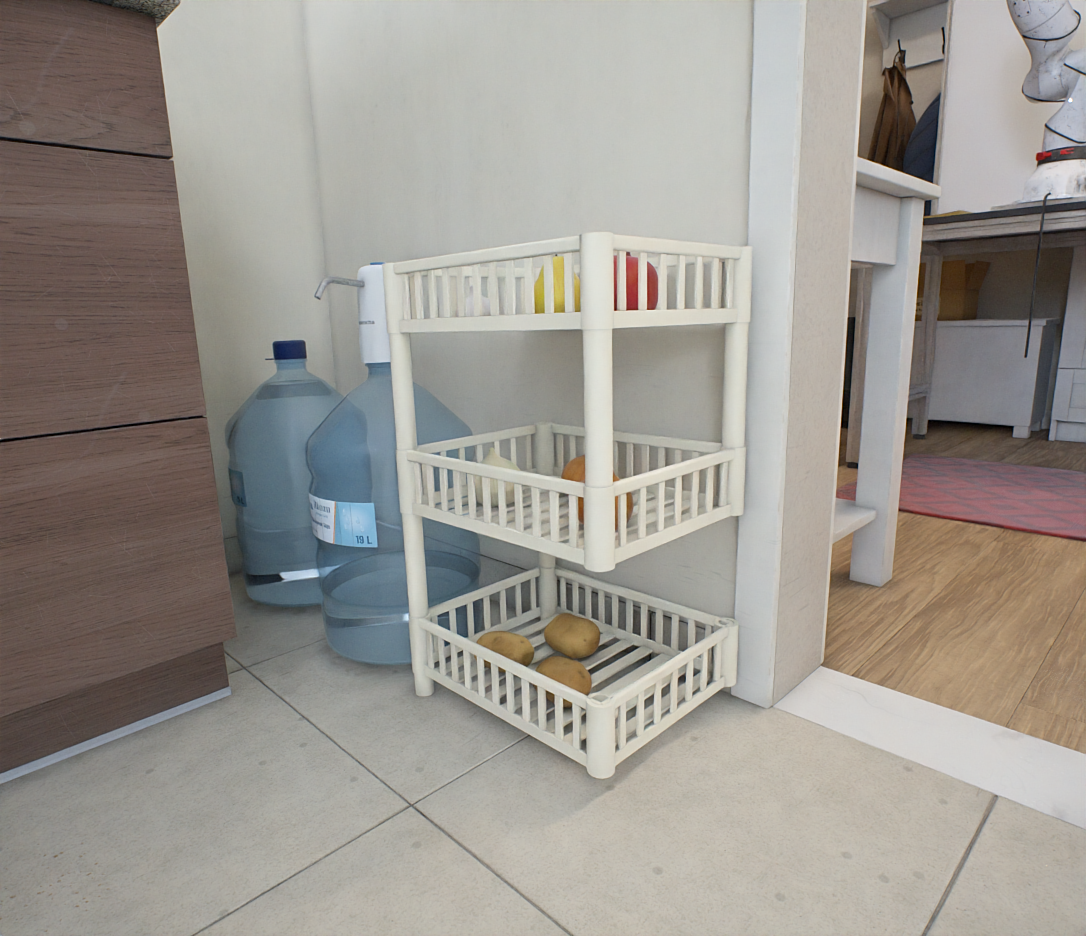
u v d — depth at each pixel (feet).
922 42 9.660
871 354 4.059
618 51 2.991
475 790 2.561
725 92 2.680
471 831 2.354
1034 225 5.968
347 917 2.026
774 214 2.587
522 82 3.417
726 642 2.943
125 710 2.978
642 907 2.022
